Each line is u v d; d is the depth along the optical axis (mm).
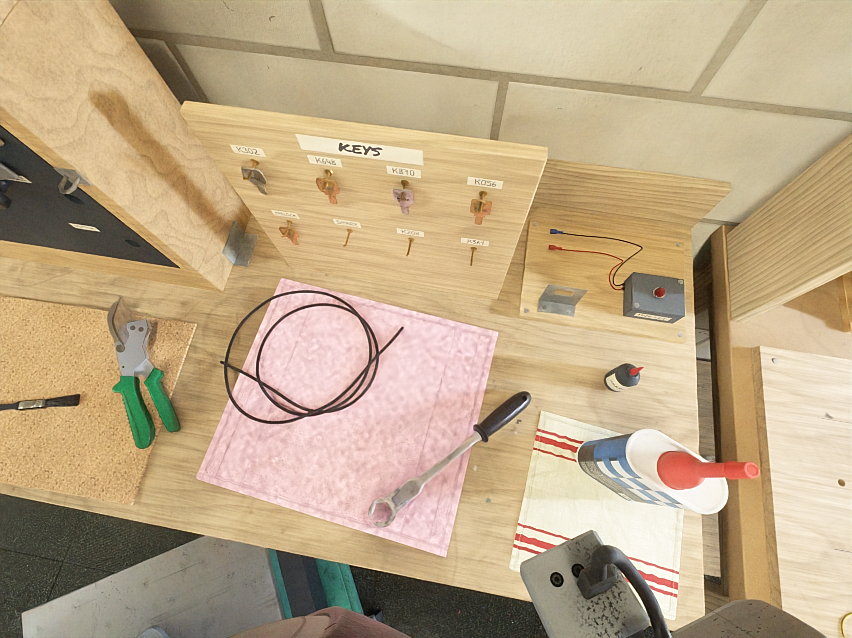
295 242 572
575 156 626
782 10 407
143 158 479
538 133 598
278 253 702
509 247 513
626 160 616
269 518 568
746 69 465
